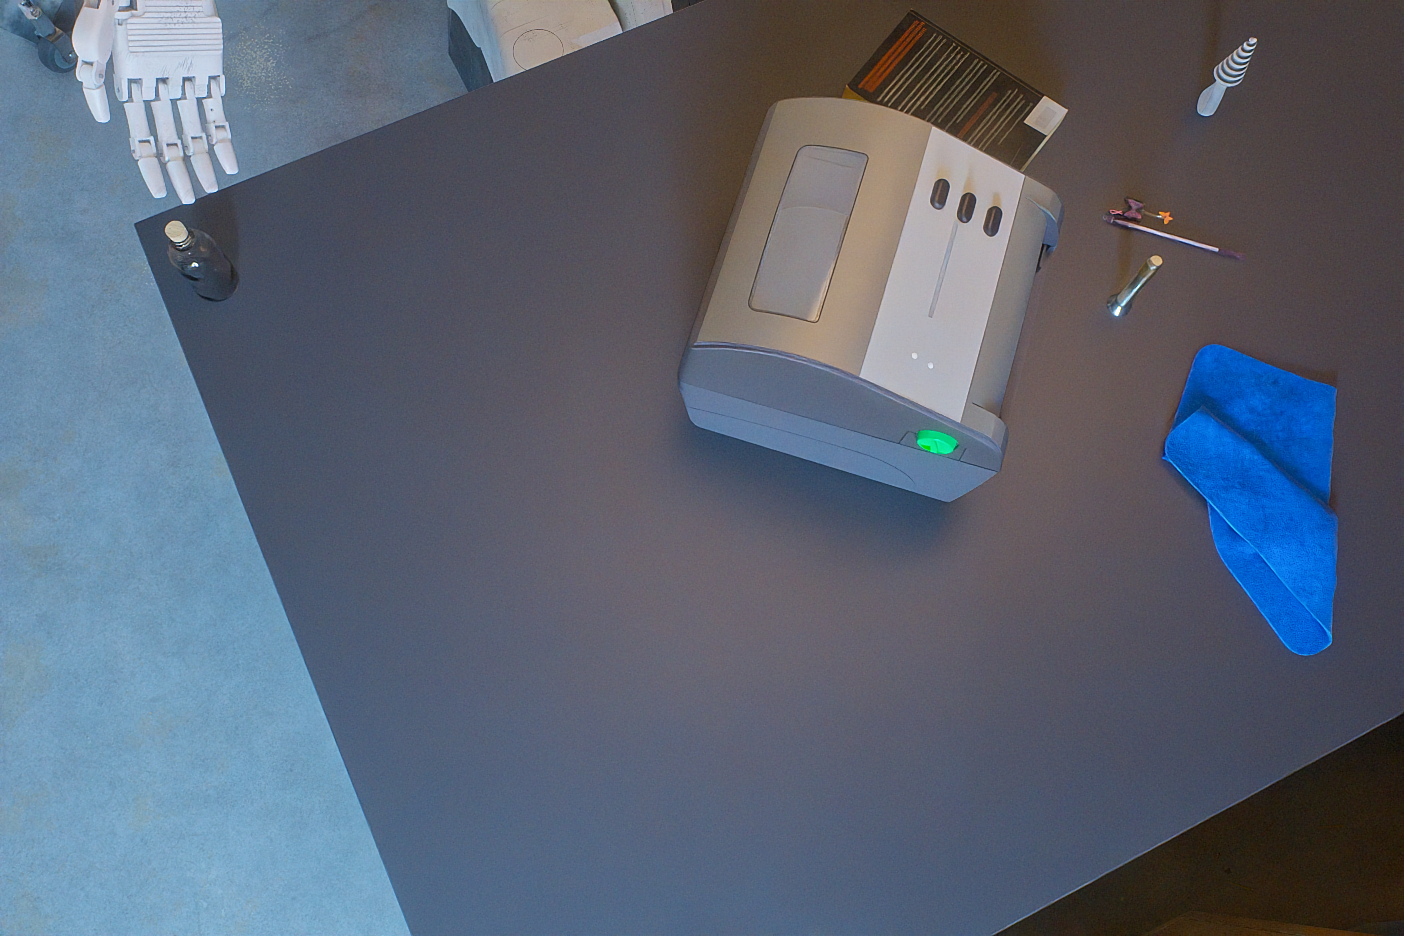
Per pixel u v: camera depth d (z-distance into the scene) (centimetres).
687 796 96.5
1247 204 113.5
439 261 109.5
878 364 86.1
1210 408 106.9
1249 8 120.0
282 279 108.5
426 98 197.9
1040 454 105.7
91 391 181.6
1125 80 117.1
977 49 117.7
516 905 93.8
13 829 163.3
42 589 172.8
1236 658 101.0
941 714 98.9
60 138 193.9
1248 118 116.3
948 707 99.1
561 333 107.8
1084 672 100.3
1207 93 114.0
